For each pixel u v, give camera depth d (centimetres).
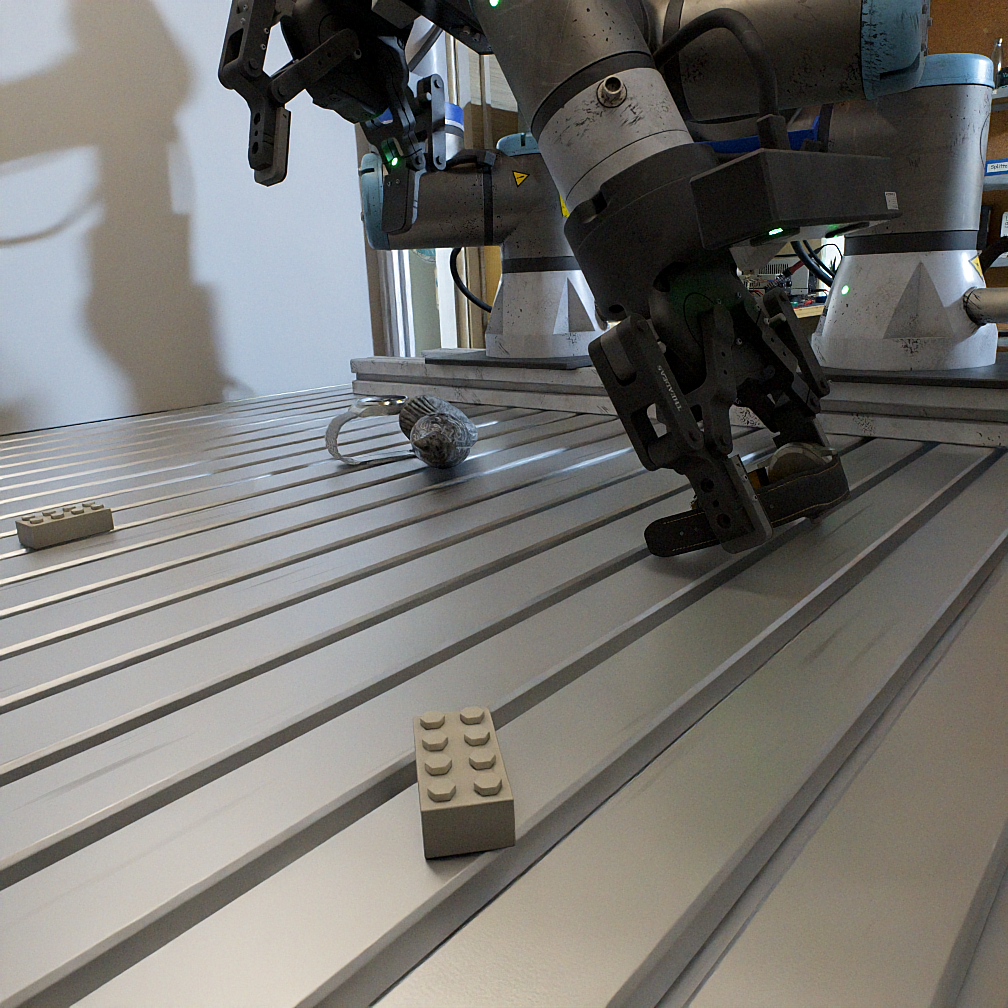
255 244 93.6
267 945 15.4
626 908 15.9
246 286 93.5
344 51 46.2
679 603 31.8
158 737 22.9
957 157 55.6
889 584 31.6
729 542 34.6
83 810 19.8
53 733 23.3
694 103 42.7
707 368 34.3
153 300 85.6
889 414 58.2
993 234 432.4
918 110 55.1
